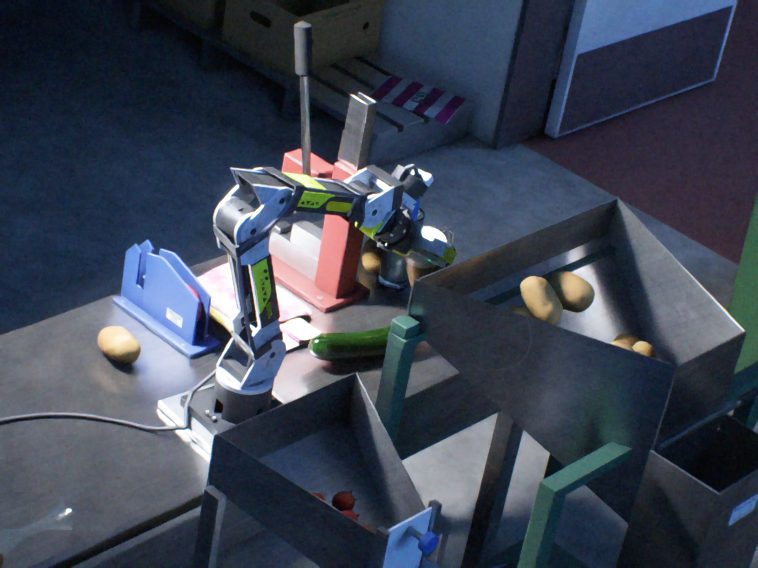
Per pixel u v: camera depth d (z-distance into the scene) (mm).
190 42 6256
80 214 5206
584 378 2851
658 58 6313
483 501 3618
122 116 5735
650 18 6156
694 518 2841
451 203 5610
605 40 6017
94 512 2888
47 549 2799
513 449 3554
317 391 2678
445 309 2880
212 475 2581
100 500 2915
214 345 3309
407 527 2539
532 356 2865
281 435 2664
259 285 2954
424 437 3212
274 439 2656
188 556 2796
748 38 7085
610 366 2826
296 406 2657
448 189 5682
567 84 5977
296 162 3463
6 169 5349
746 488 2862
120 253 5069
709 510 2817
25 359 3196
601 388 2848
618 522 4425
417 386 3140
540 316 2970
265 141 5750
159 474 2993
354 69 5989
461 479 4466
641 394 2829
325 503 2526
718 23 6500
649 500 2892
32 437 3019
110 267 5002
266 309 2995
